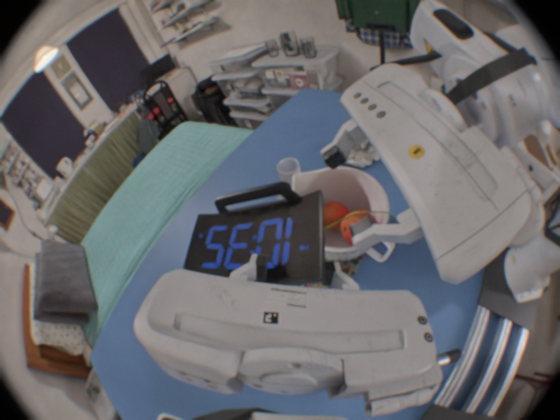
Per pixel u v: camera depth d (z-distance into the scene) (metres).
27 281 0.588
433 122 0.103
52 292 0.526
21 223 0.848
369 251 0.444
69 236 1.658
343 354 0.088
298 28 1.101
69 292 0.632
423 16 0.063
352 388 0.074
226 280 0.137
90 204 1.833
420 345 0.085
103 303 0.761
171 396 0.371
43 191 1.322
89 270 0.926
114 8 0.966
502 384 0.131
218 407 0.345
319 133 0.750
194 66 2.092
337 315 0.114
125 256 0.880
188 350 0.075
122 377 0.413
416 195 0.099
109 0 0.780
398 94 0.131
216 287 0.129
